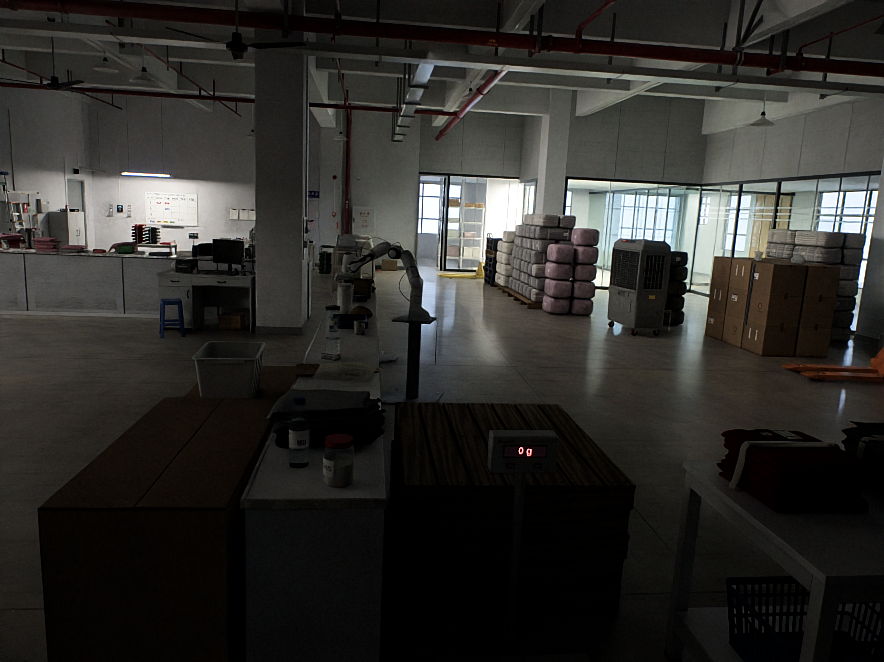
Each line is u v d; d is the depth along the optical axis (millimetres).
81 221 16011
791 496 2062
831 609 1739
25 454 4311
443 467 2904
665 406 6153
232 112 17680
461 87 12535
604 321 11120
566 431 3473
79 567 1870
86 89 12795
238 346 3375
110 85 14215
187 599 1921
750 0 8278
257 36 8010
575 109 15304
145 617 1918
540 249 12067
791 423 5805
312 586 1871
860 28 9006
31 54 13927
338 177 18184
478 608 2840
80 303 9311
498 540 2787
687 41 8775
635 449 4955
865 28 9014
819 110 11829
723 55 7951
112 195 17723
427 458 3001
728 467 2308
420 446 3149
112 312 9382
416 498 2713
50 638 1901
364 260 5793
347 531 1853
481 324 10228
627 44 7813
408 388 5959
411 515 2746
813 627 1763
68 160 16198
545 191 15576
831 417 6051
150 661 1944
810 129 12059
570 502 2796
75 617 1896
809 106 11863
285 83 8144
